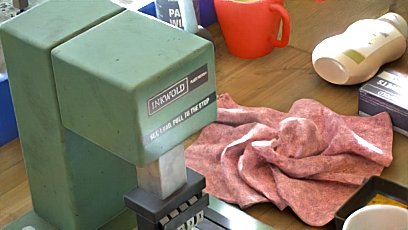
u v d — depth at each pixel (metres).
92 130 1.081
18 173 1.394
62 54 1.059
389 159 1.337
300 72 1.566
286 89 1.529
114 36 1.083
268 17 1.552
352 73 1.475
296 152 1.307
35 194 1.244
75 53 1.058
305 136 1.309
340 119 1.389
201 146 1.401
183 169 1.131
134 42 1.070
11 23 1.120
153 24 1.099
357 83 1.493
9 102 1.428
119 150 1.061
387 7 1.714
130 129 1.028
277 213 1.292
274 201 1.286
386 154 1.347
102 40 1.077
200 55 1.052
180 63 1.034
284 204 1.284
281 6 1.527
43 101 1.125
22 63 1.119
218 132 1.405
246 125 1.385
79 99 1.070
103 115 1.051
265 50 1.601
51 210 1.234
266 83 1.546
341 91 1.515
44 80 1.103
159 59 1.038
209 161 1.381
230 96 1.522
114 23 1.106
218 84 1.551
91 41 1.077
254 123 1.379
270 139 1.334
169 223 1.119
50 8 1.144
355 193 1.272
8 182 1.379
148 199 1.125
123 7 1.137
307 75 1.558
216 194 1.320
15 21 1.123
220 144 1.379
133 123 1.019
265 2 1.535
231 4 1.538
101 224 1.239
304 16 1.705
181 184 1.139
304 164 1.304
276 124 1.446
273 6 1.534
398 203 1.284
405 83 1.441
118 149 1.061
